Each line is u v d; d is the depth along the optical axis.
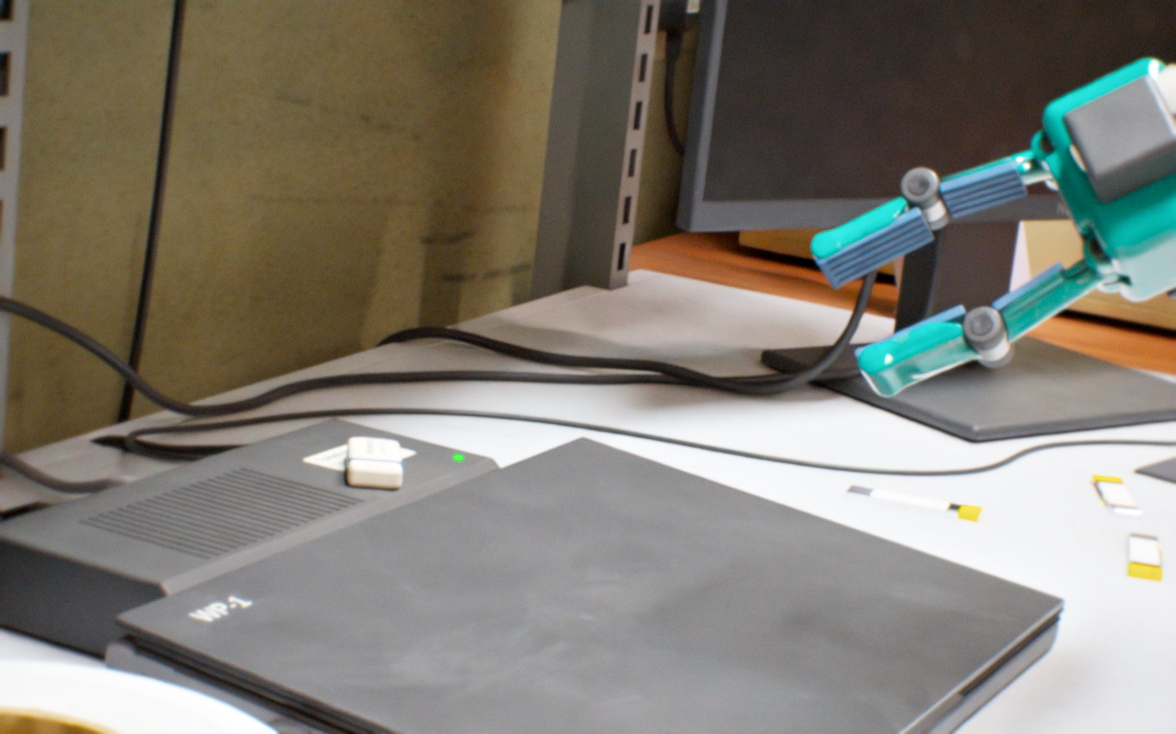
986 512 1.274
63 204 1.347
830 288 1.918
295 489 1.045
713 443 1.348
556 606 0.946
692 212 1.300
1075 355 1.631
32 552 0.937
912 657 0.965
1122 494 1.325
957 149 1.411
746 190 1.318
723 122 1.296
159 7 1.390
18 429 1.350
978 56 1.403
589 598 0.961
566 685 0.874
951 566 1.081
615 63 1.698
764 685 0.909
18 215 1.313
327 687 0.834
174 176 1.436
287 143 1.539
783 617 0.981
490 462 1.124
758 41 1.297
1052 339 1.822
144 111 1.397
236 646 0.853
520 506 1.050
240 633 0.864
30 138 1.310
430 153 1.707
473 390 1.403
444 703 0.839
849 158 1.359
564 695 0.865
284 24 1.509
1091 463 1.399
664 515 1.075
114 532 0.962
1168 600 1.161
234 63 1.469
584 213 1.726
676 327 1.629
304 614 0.891
